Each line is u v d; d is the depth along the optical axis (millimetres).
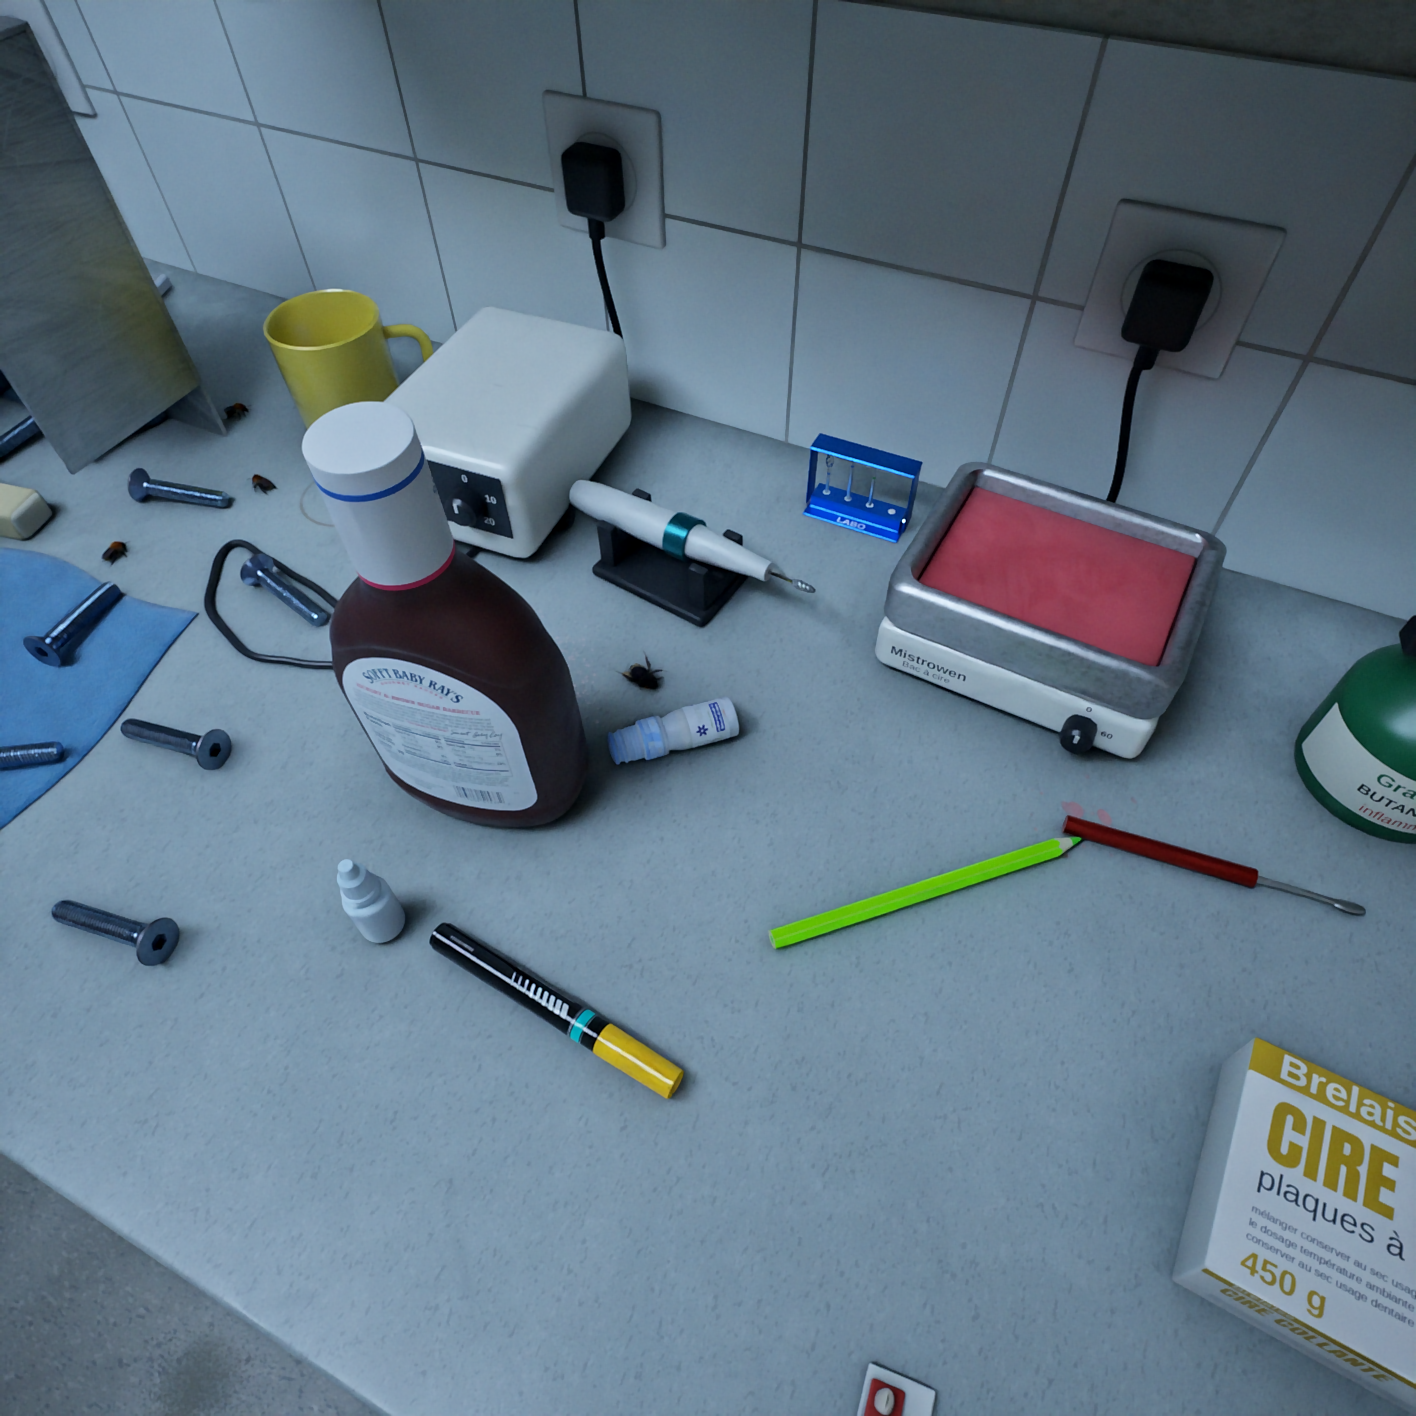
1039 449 629
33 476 708
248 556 651
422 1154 415
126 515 679
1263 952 467
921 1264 387
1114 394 580
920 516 667
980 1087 430
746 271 632
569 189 613
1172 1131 417
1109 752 541
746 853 505
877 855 503
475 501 591
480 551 651
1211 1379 363
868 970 464
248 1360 1128
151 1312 1159
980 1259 388
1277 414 545
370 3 615
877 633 600
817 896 489
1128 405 558
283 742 554
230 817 523
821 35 511
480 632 400
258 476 690
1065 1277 384
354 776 538
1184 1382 362
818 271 609
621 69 572
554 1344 372
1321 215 468
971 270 565
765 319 651
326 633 606
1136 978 460
